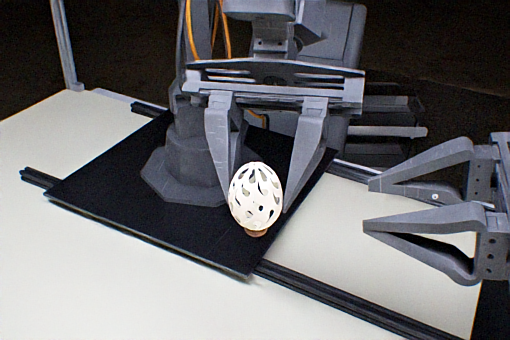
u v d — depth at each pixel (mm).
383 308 671
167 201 829
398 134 2186
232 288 715
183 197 825
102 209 807
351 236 814
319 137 390
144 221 787
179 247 741
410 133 2184
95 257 757
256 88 417
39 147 998
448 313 694
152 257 760
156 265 747
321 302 698
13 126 1060
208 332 654
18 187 891
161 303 690
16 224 812
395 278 743
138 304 687
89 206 813
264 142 993
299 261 763
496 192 381
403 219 336
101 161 919
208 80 449
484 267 319
